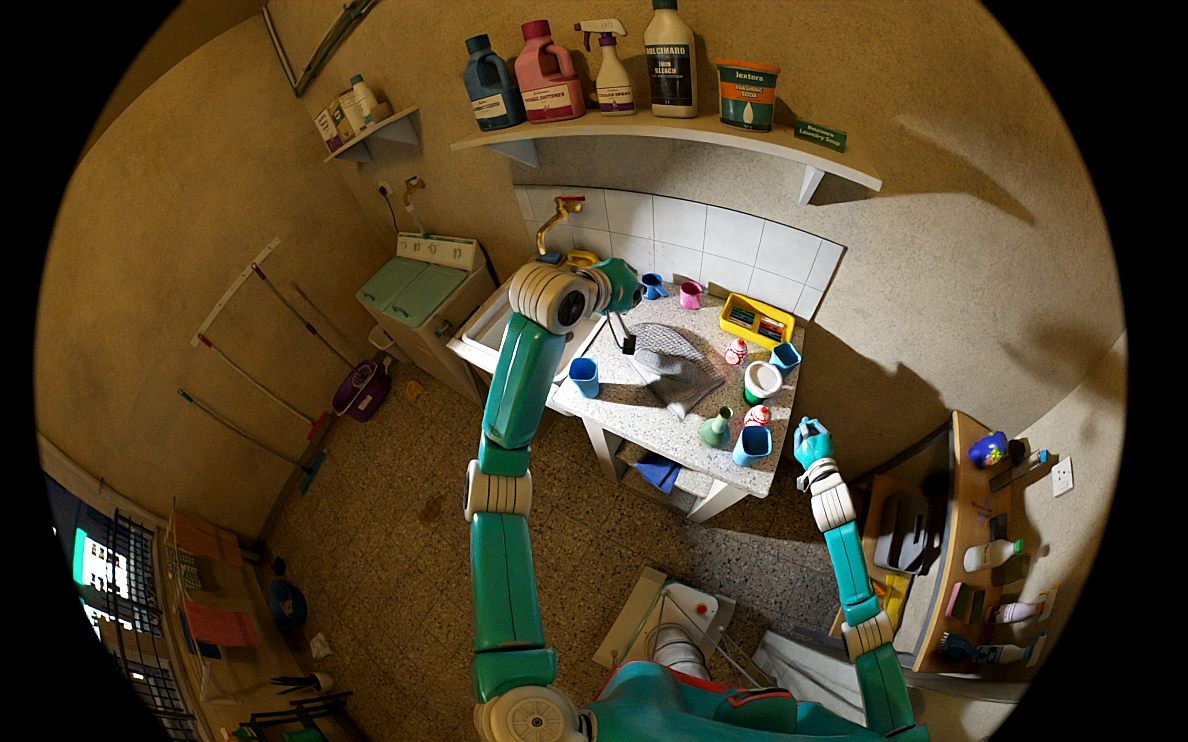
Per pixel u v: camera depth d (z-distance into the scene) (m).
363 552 1.402
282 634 0.964
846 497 0.341
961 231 0.258
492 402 0.376
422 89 0.688
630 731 0.145
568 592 1.198
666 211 0.740
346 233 1.630
